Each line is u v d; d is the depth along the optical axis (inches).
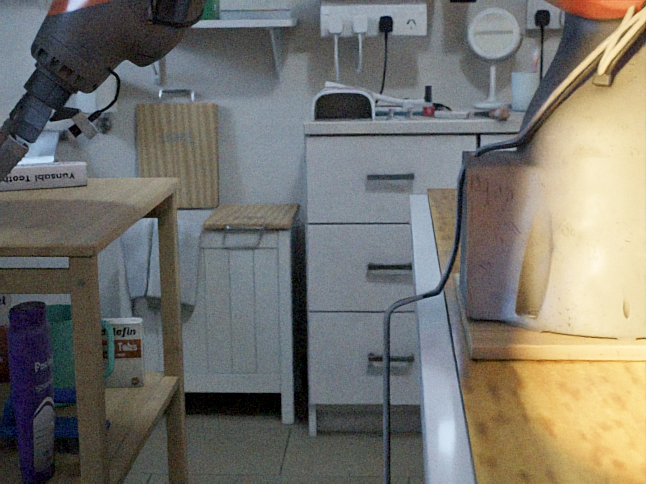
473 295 41.24
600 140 38.97
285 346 113.67
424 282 50.32
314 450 108.35
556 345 38.27
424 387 36.26
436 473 29.50
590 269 39.12
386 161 105.22
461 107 117.74
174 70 122.00
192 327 114.25
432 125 103.87
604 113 39.14
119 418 64.11
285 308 112.91
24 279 51.14
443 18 118.87
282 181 123.48
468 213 41.14
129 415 64.57
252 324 113.73
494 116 104.13
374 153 105.15
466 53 119.39
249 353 114.34
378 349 108.77
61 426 59.05
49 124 124.16
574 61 41.68
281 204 121.54
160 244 69.95
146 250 110.99
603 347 38.12
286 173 123.27
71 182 66.78
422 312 45.31
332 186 106.04
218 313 113.77
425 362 38.85
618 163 38.90
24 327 53.31
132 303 114.27
